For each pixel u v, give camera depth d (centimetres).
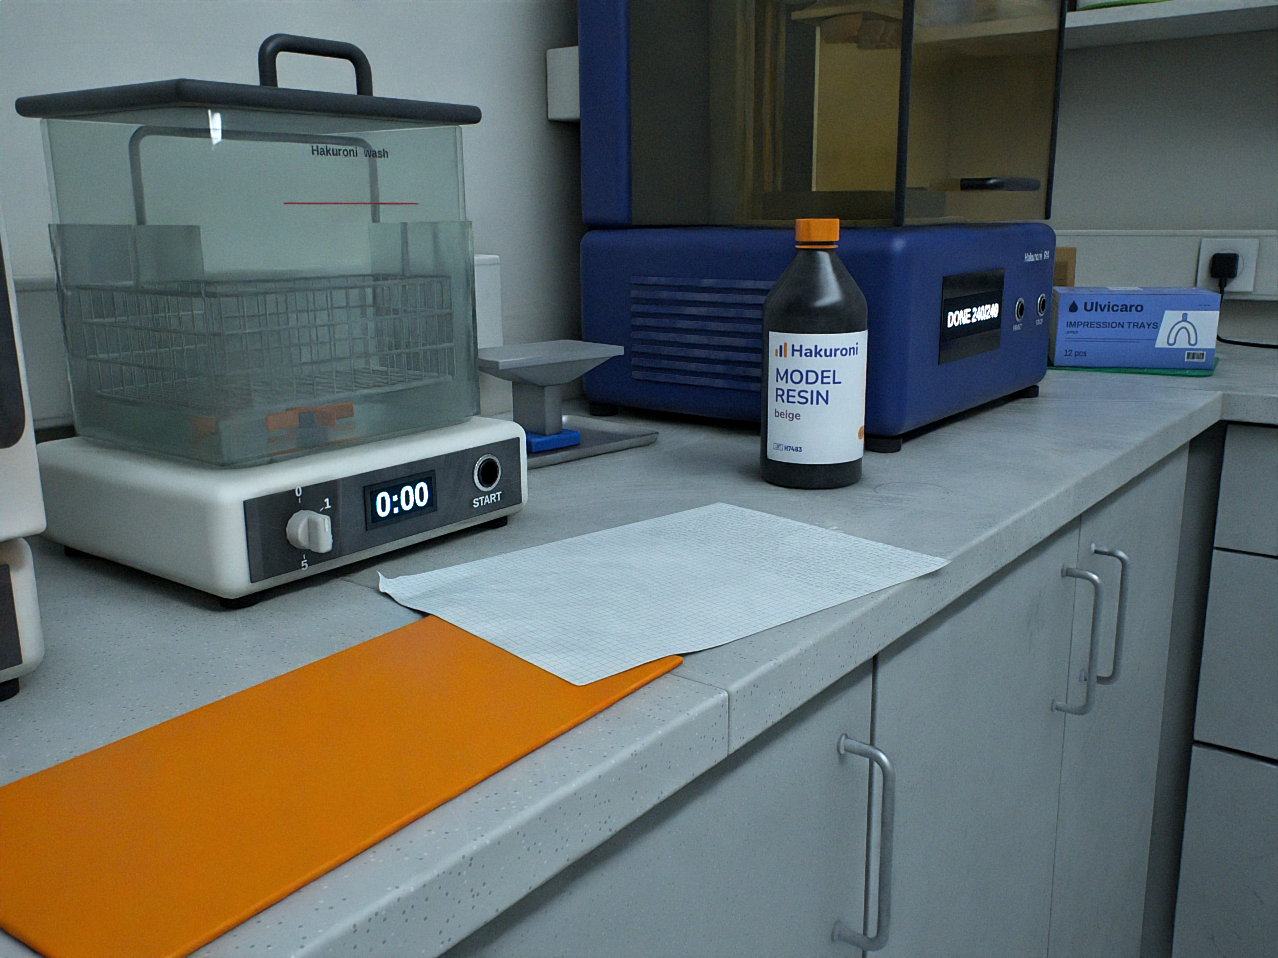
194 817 42.3
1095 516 107.8
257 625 62.8
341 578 70.9
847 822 71.6
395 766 45.9
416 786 44.3
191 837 41.0
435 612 63.2
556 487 93.2
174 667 57.2
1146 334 153.5
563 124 130.0
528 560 73.8
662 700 52.8
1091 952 129.4
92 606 66.2
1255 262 183.6
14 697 53.9
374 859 40.1
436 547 77.0
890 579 69.4
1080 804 117.3
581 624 61.5
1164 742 155.8
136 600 67.1
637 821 52.8
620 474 97.6
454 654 57.4
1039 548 95.5
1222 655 145.4
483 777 45.3
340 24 104.7
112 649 59.6
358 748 47.5
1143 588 127.1
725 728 54.0
